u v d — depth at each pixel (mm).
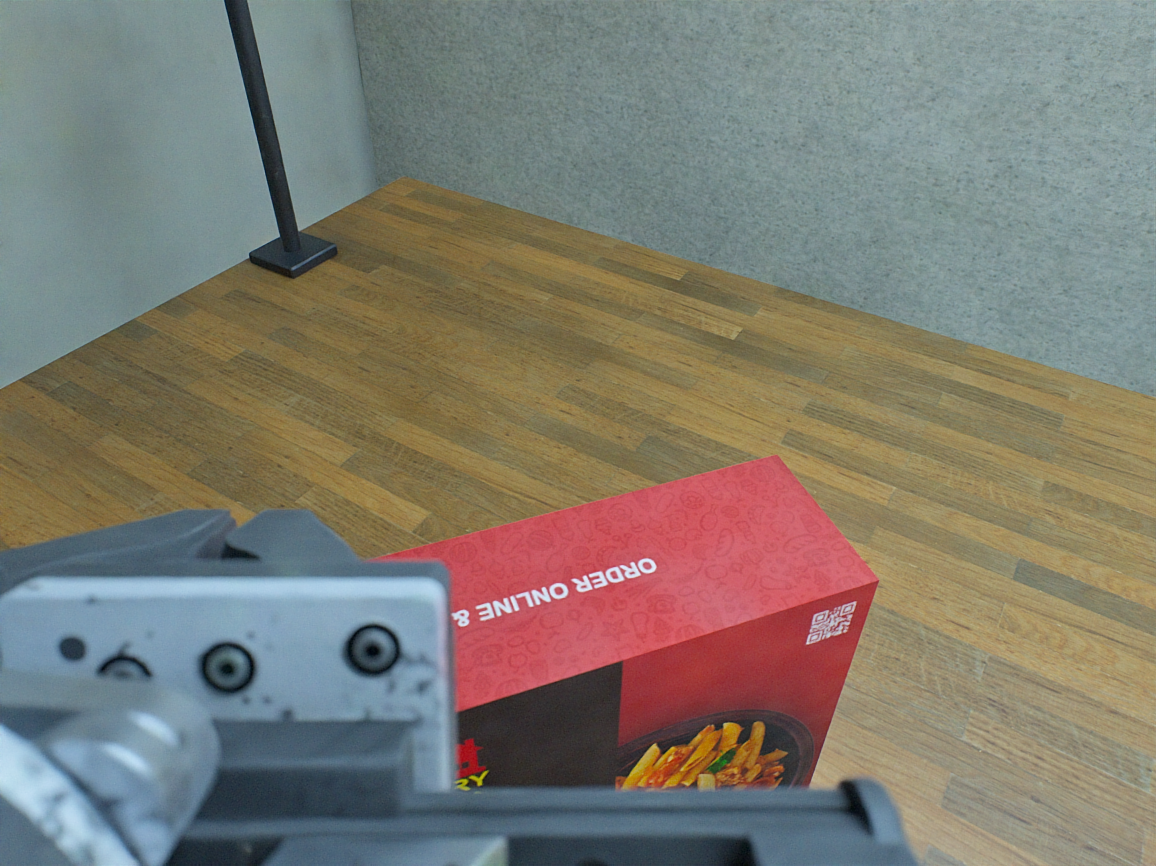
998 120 846
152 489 599
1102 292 880
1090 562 546
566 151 1141
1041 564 545
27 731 67
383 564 93
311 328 754
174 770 66
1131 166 807
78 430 648
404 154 1303
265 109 751
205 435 643
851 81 900
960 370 705
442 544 275
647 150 1074
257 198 1178
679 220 1105
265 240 1214
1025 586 532
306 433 645
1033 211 874
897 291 998
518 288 806
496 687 234
